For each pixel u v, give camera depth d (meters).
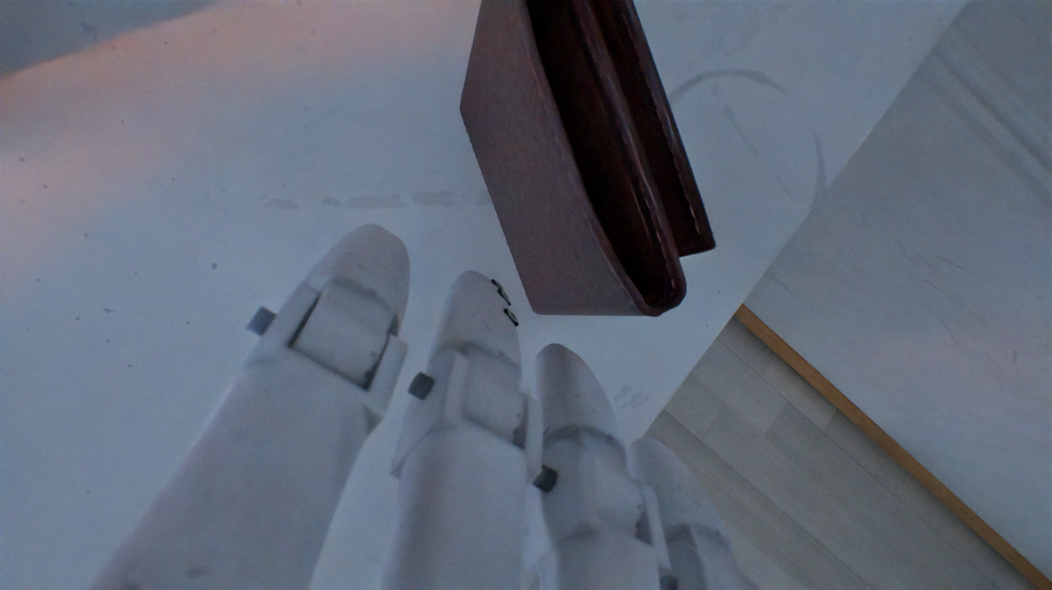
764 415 1.269
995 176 0.544
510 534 0.058
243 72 0.199
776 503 1.265
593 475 0.074
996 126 0.502
